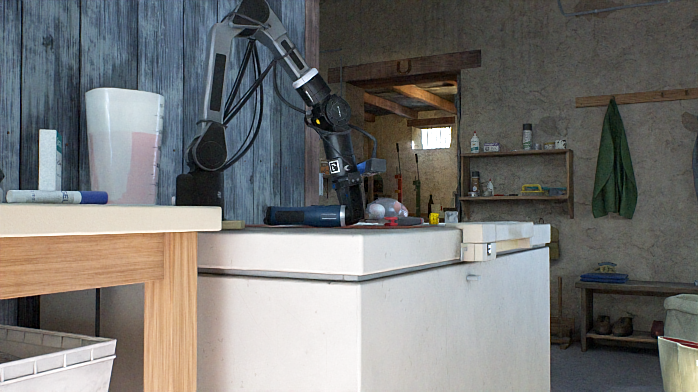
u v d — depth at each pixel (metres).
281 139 2.195
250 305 1.050
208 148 1.199
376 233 1.004
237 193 1.984
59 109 1.444
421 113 8.607
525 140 4.711
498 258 1.586
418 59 5.217
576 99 4.614
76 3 1.487
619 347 4.422
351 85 5.628
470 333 1.394
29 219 0.710
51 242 0.785
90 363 0.924
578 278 4.605
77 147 1.484
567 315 4.638
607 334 4.213
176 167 1.759
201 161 1.195
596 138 4.572
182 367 0.956
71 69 1.473
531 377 1.862
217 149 1.206
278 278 1.032
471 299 1.402
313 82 1.307
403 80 5.463
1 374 0.808
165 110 1.726
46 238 0.779
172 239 0.942
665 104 4.362
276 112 2.171
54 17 1.436
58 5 1.445
